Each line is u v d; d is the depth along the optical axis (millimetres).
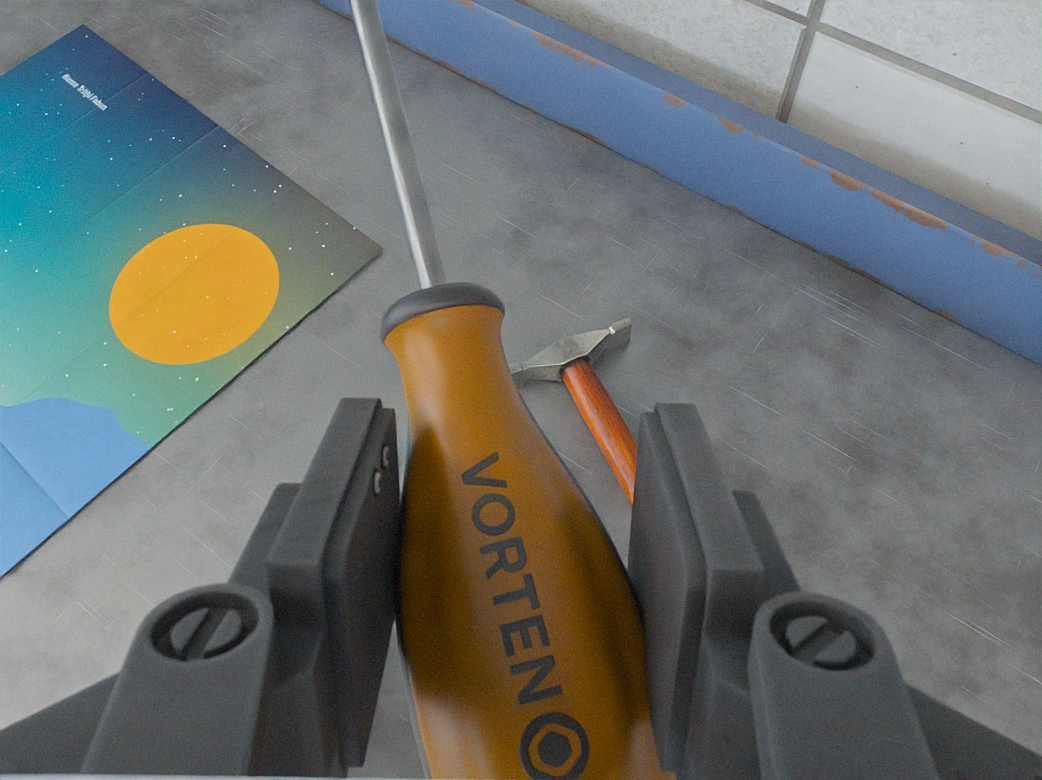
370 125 519
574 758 98
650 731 105
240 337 447
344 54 550
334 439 103
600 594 107
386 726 355
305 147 513
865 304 445
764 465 404
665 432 108
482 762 99
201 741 64
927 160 419
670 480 98
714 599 82
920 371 425
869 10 379
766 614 79
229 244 477
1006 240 389
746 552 83
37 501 406
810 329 439
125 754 63
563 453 411
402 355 122
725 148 443
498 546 105
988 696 352
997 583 374
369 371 437
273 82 540
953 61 373
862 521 390
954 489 395
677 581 88
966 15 355
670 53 468
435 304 119
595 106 480
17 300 463
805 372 427
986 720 348
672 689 90
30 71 550
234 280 465
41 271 472
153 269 470
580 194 488
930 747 72
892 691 70
